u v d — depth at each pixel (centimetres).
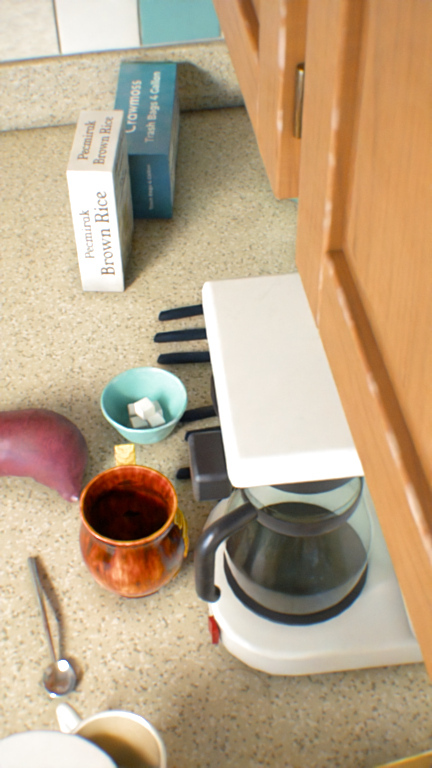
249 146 151.1
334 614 97.5
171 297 131.4
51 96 151.2
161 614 102.9
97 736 88.0
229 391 79.3
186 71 151.7
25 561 107.1
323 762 93.2
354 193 47.4
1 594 104.7
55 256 136.7
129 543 95.1
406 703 96.6
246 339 82.7
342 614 97.8
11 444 107.6
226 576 100.3
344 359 52.7
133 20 146.5
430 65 35.4
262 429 76.8
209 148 150.9
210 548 88.6
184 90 153.9
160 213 140.3
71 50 148.3
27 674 99.1
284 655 95.4
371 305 47.3
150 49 149.4
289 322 83.8
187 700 97.2
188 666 99.3
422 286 39.4
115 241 126.3
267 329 83.3
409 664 99.1
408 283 41.1
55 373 123.5
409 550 45.3
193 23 148.3
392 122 40.4
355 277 52.3
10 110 151.8
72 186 120.9
